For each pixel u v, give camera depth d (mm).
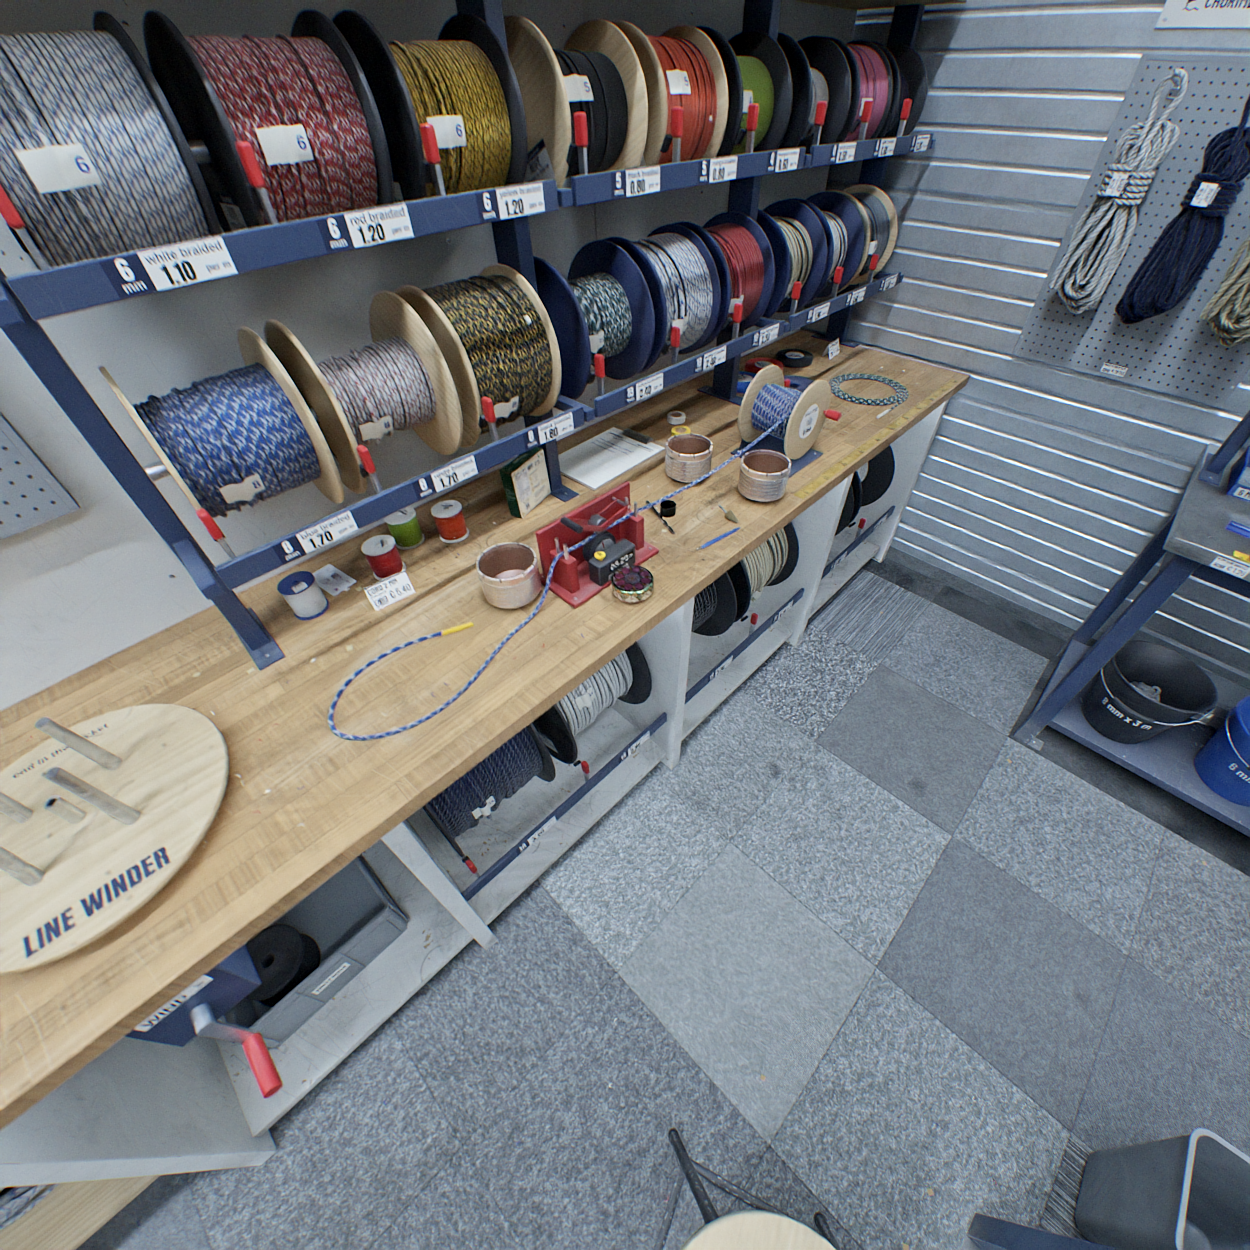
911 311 1954
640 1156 1157
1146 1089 1195
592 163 1008
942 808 1703
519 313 1019
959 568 2352
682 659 1408
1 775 812
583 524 1099
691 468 1369
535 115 904
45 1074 582
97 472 894
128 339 839
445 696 955
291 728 915
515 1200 1111
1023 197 1568
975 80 1500
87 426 704
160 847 729
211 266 615
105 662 1033
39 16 618
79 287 546
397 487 917
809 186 1845
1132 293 1421
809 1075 1248
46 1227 941
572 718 1431
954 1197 1090
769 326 1458
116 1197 975
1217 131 1223
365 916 1441
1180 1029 1271
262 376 828
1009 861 1579
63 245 570
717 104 1078
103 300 564
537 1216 1093
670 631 1355
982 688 2029
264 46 636
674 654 1401
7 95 493
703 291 1301
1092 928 1442
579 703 1429
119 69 541
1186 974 1352
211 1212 1095
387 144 788
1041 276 1639
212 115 605
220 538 763
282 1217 1091
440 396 992
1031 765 1797
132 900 679
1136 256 1445
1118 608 1976
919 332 1974
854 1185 1111
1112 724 1692
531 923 1502
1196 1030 1267
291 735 905
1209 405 1517
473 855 1557
